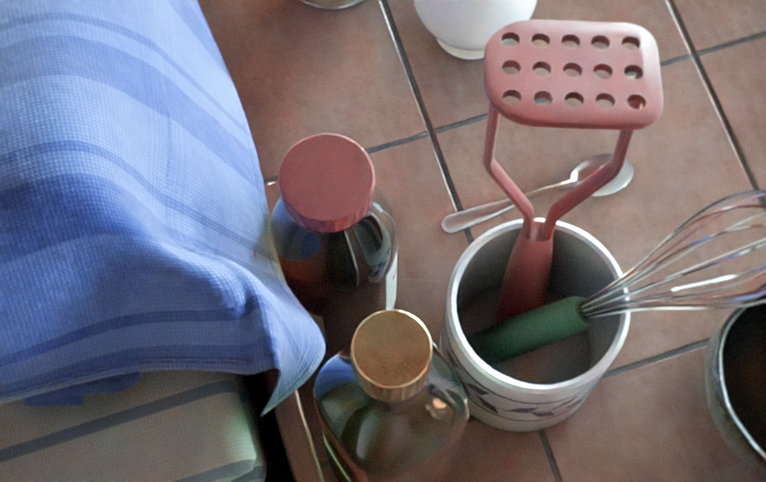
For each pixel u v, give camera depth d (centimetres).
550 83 56.7
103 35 59.7
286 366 58.0
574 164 83.9
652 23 87.6
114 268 54.2
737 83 85.9
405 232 82.3
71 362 55.5
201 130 63.4
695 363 79.1
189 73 65.2
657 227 82.3
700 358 79.2
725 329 72.0
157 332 55.6
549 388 66.7
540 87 56.6
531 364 78.4
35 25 58.5
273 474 73.3
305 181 60.3
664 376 78.8
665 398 78.4
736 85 85.9
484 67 57.3
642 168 83.8
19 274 52.5
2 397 55.3
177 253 54.5
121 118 57.0
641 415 78.0
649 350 79.4
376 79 86.2
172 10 66.2
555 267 75.7
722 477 76.6
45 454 57.6
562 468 76.9
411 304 80.6
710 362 72.4
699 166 83.8
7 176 52.5
